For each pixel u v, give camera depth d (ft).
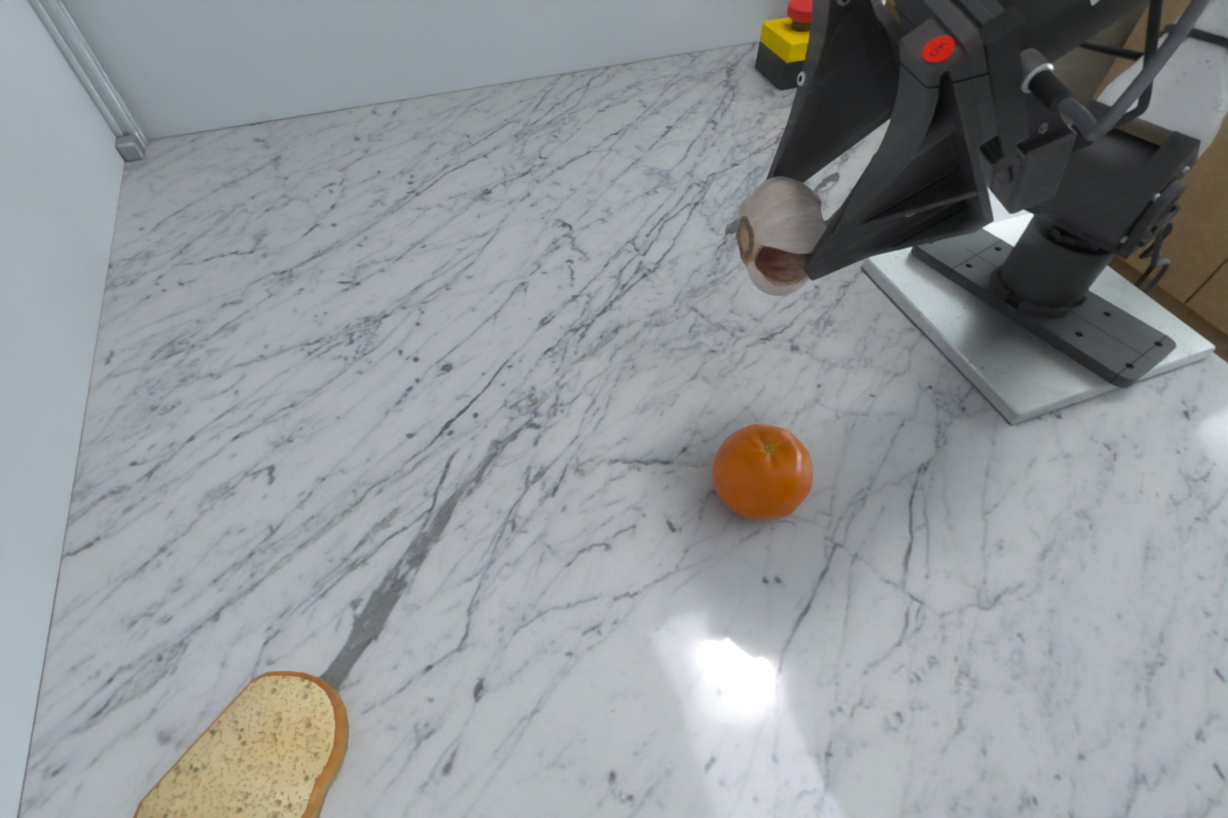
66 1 1.947
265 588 1.269
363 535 1.342
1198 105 1.255
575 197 2.103
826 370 1.641
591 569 1.299
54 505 1.330
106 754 1.088
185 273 1.850
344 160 2.226
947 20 0.679
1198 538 1.356
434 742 1.102
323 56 2.289
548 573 1.293
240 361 1.642
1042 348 1.634
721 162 2.241
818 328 1.735
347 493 1.404
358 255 1.908
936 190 0.892
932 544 1.341
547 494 1.407
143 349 1.664
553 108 2.465
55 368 1.471
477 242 1.952
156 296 1.789
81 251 1.739
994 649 1.208
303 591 1.266
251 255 1.903
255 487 1.412
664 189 2.136
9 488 1.220
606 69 2.671
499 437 1.501
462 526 1.357
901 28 0.910
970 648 1.209
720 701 1.146
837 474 1.446
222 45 2.162
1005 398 1.532
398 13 2.273
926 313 1.711
